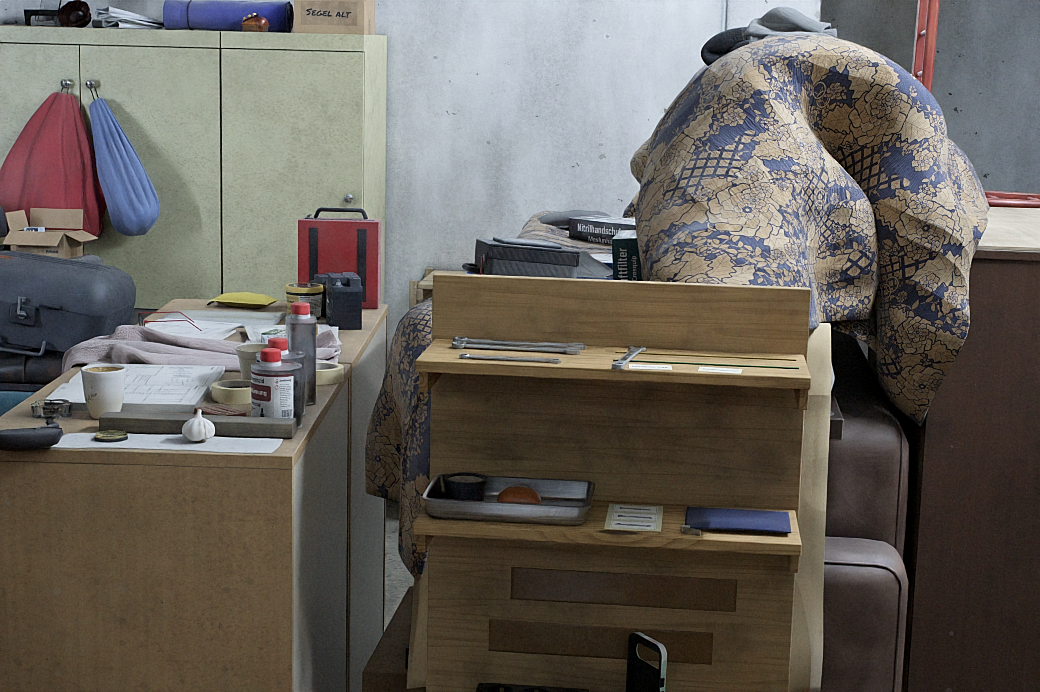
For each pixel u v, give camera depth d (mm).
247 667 3070
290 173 6117
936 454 3335
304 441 3139
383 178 6489
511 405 2375
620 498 2382
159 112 6130
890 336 3238
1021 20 7133
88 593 3051
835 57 3188
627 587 2403
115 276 5425
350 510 3939
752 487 2358
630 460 2370
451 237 6546
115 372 3219
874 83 3186
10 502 3024
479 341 2327
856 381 3676
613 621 2414
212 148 6132
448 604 2437
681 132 3240
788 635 2390
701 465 2361
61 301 5243
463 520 2265
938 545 3367
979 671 3403
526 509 2245
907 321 3208
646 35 6331
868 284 3224
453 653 2449
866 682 3170
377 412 3300
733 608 2392
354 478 4032
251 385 3191
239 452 3008
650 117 6383
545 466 2385
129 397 3364
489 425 2384
